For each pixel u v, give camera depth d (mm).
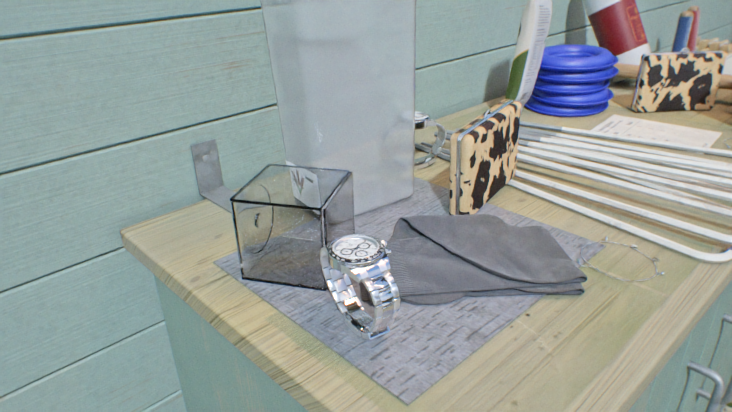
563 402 335
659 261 474
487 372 360
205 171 617
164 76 553
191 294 455
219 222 561
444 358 370
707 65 825
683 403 704
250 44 608
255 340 395
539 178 612
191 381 618
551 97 851
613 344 380
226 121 618
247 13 594
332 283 414
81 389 601
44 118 489
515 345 383
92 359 598
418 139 774
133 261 595
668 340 384
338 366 368
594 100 839
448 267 453
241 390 504
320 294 440
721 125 795
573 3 1069
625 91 975
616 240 508
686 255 479
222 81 599
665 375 544
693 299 425
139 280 607
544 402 335
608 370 359
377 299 352
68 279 551
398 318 409
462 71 892
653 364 365
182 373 635
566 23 1075
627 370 358
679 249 482
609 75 847
